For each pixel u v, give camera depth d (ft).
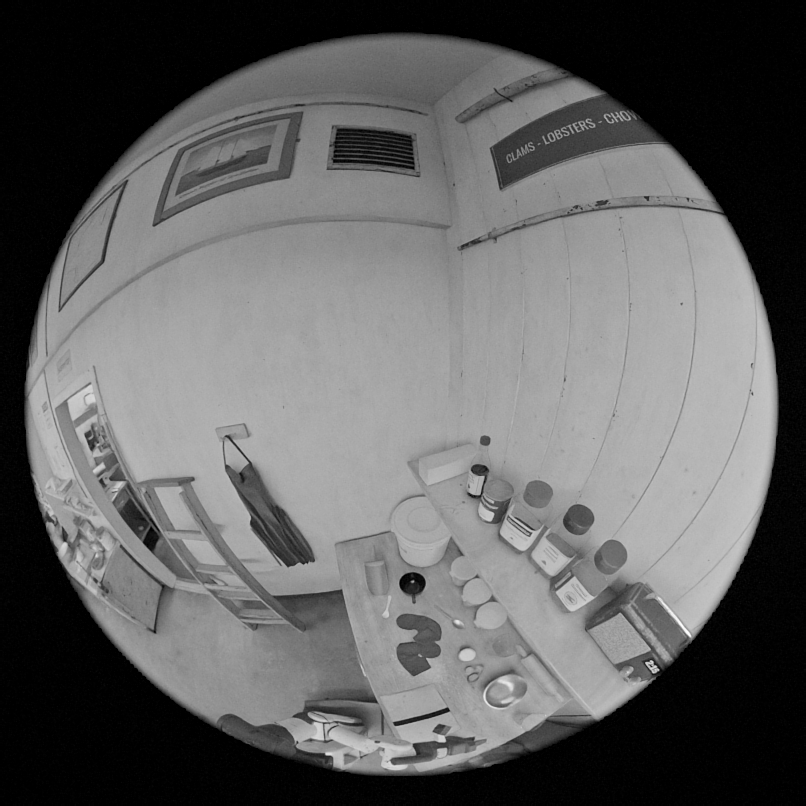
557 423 1.423
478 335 2.205
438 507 1.950
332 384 2.485
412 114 1.064
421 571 2.796
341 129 1.036
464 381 2.638
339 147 1.200
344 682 1.763
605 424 1.010
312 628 3.126
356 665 2.285
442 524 2.794
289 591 3.706
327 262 1.965
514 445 1.937
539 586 0.994
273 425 2.392
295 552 3.089
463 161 1.357
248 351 2.007
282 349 2.146
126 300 0.956
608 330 0.884
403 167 1.547
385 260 2.156
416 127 1.228
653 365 0.628
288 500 2.813
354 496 3.171
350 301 2.216
